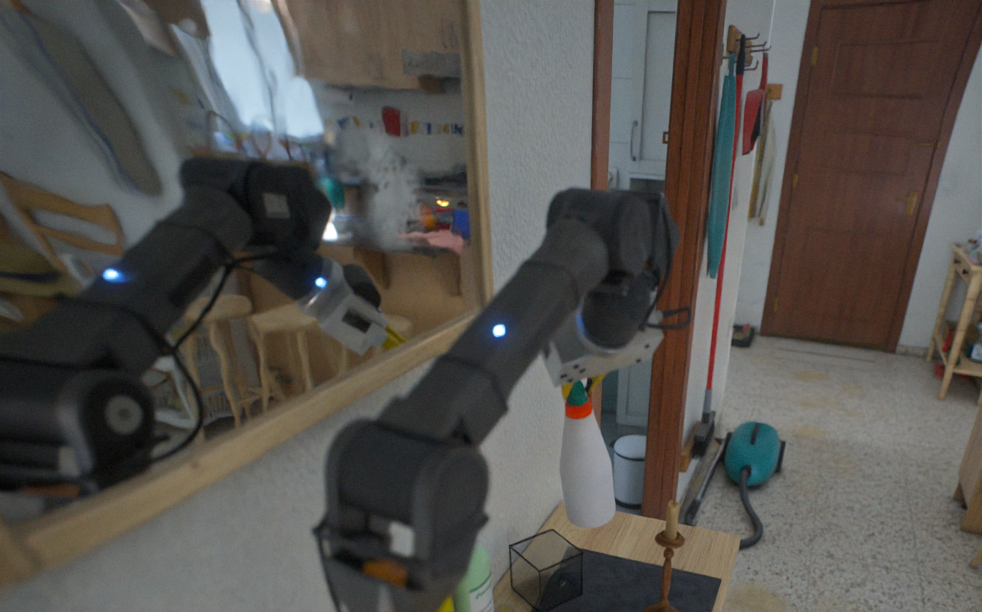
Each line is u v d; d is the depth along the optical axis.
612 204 0.509
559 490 1.195
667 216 0.590
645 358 0.722
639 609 0.947
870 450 3.370
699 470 3.070
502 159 0.768
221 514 0.473
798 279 4.774
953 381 4.374
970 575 2.466
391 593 0.397
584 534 1.114
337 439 0.401
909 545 2.623
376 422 0.407
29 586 0.366
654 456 2.370
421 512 0.378
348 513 0.417
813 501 2.888
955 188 4.222
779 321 4.961
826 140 4.297
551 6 0.810
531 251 0.894
